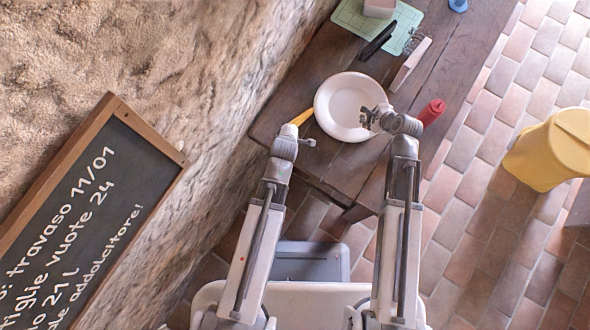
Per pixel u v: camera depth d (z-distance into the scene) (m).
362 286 0.958
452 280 2.002
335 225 2.075
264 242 0.851
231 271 0.820
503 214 2.088
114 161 0.646
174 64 0.675
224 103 1.015
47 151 0.526
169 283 1.521
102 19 0.478
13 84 0.413
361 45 1.403
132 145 0.670
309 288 0.952
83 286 0.798
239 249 0.842
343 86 1.351
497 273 2.010
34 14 0.398
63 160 0.516
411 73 1.372
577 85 2.283
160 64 0.644
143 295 1.319
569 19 2.401
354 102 1.338
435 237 2.057
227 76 0.927
